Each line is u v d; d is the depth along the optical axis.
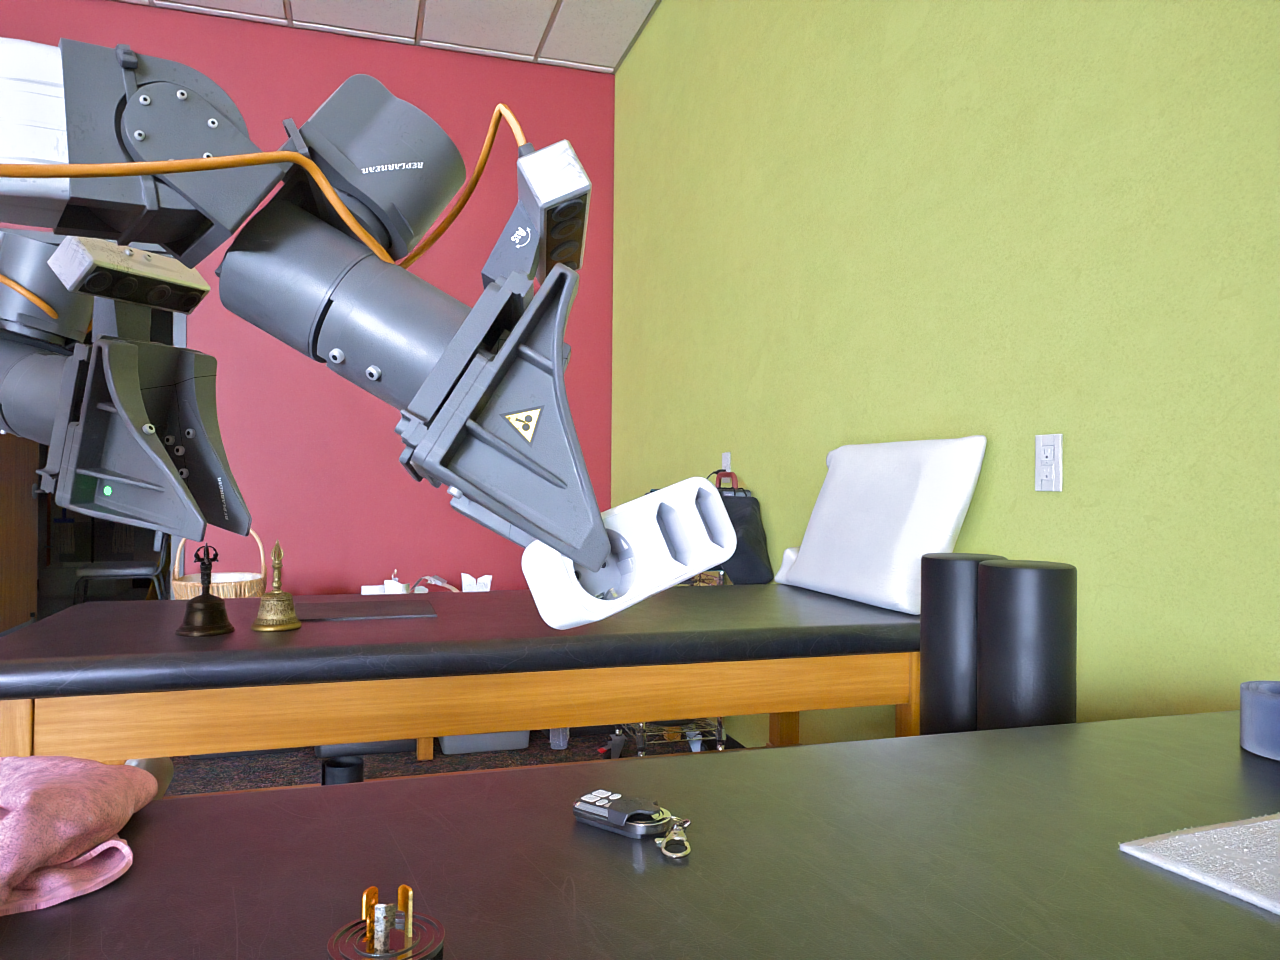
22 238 0.562
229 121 0.360
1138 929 0.586
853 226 2.570
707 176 3.654
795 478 2.894
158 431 0.574
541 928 0.579
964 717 1.600
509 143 4.833
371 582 4.630
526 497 0.368
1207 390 1.497
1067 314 1.792
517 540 0.441
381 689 1.609
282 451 4.507
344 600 2.123
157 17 4.346
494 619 1.854
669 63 4.119
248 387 4.461
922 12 2.266
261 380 4.479
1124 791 0.850
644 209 4.459
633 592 0.386
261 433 4.479
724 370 3.464
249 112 4.463
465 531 4.767
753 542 2.962
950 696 1.611
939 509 1.996
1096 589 1.715
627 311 4.724
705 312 3.660
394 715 1.616
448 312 0.396
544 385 0.376
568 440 0.372
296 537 4.526
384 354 0.389
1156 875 0.668
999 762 0.934
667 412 4.097
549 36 4.570
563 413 0.367
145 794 0.759
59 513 8.353
